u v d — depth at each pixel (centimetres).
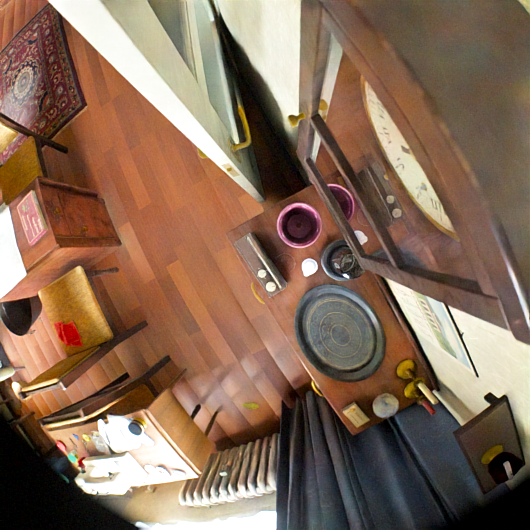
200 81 70.2
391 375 112.4
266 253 116.5
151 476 109.5
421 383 95.3
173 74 46.9
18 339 187.0
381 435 109.2
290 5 55.4
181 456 113.7
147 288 194.5
